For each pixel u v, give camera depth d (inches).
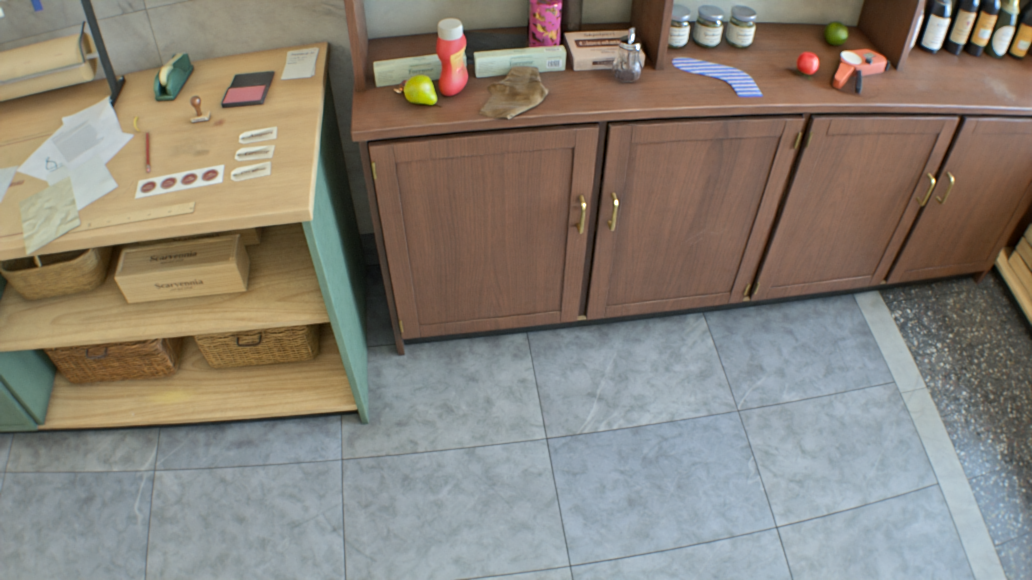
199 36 69.98
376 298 96.37
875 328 93.42
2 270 65.45
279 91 67.25
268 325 68.89
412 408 85.37
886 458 80.16
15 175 60.02
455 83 64.95
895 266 90.24
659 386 87.65
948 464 78.97
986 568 69.18
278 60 71.09
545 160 69.17
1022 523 72.50
